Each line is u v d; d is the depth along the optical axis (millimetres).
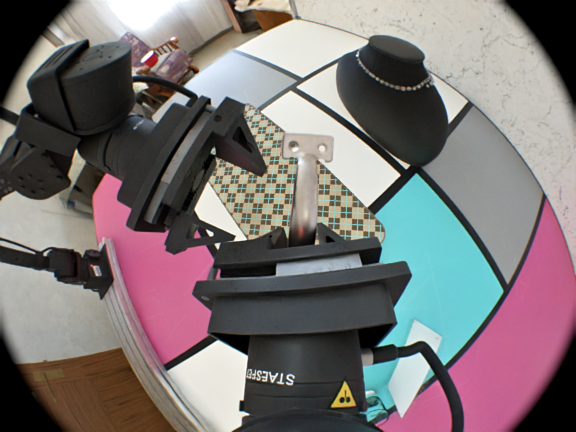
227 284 85
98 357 475
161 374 335
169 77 1433
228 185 418
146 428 394
